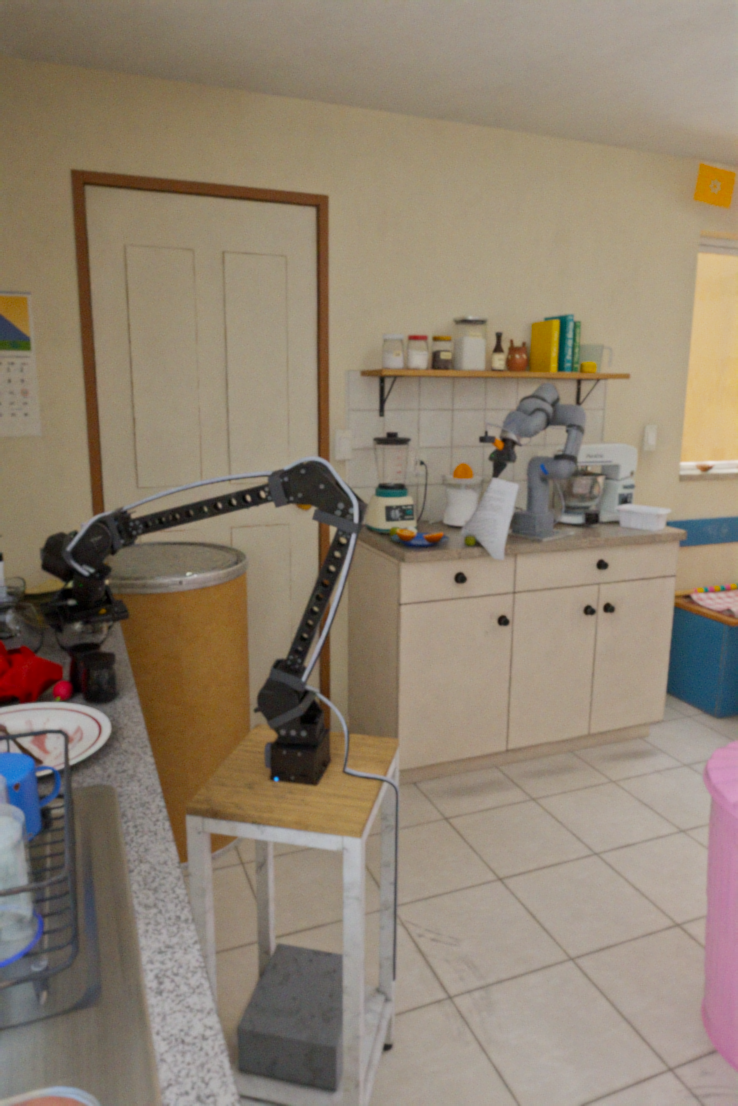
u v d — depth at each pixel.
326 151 2.702
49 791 0.989
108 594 1.458
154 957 0.700
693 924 2.069
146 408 2.655
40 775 1.029
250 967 1.907
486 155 2.924
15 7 2.002
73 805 0.905
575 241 3.137
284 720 1.352
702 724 3.322
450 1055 1.655
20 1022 0.631
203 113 2.532
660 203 3.253
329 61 2.331
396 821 1.385
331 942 1.996
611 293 3.248
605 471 3.207
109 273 2.538
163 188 2.525
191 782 2.260
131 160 2.480
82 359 2.539
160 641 2.144
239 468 2.816
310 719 1.417
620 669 2.986
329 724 3.134
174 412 2.693
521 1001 1.804
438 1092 1.567
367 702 2.930
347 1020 1.298
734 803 1.522
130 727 1.178
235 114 2.569
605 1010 1.778
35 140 2.370
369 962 1.926
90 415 2.575
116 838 0.879
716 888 1.631
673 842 2.448
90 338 2.530
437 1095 1.560
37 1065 0.583
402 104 2.680
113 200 2.500
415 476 3.062
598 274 3.207
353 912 1.254
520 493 3.264
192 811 1.286
